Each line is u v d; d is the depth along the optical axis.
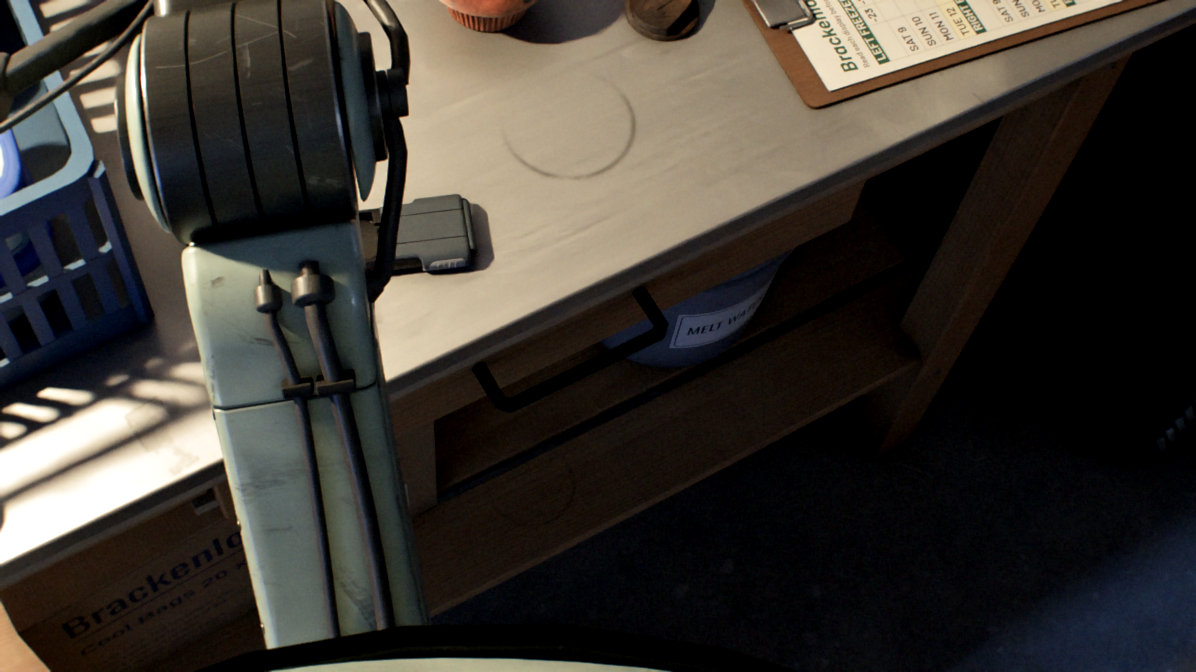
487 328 0.961
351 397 0.489
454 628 0.134
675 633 1.790
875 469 1.902
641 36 1.071
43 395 0.916
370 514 0.497
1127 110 1.609
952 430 1.934
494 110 1.034
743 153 1.034
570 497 1.578
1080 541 1.879
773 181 1.026
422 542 1.544
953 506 1.888
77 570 1.254
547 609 1.791
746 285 1.480
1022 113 1.324
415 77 1.041
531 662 0.106
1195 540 1.890
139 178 0.462
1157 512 1.904
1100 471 1.924
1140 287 1.720
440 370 0.964
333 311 0.478
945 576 1.846
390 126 0.493
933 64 1.077
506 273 0.979
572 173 1.016
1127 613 1.839
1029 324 1.968
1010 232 1.451
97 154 0.996
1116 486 1.916
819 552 1.848
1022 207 1.409
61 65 0.529
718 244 1.031
